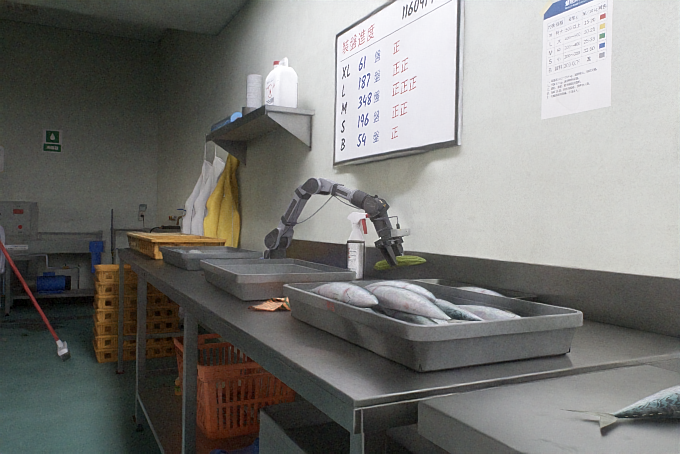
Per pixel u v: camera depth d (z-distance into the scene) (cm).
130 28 667.9
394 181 213.9
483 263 165.1
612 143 130.0
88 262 689.7
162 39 702.0
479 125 171.1
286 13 318.4
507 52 160.8
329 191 204.8
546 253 147.0
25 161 657.4
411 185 203.6
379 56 221.7
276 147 330.0
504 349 89.3
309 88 287.7
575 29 139.6
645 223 122.4
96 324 407.8
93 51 688.5
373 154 214.4
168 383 363.2
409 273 199.6
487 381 80.4
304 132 282.7
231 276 154.1
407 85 203.6
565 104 142.0
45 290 625.9
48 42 666.2
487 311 110.7
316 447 156.2
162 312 429.2
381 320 88.2
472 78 174.3
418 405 71.2
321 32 275.4
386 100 216.5
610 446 57.4
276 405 169.1
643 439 59.5
